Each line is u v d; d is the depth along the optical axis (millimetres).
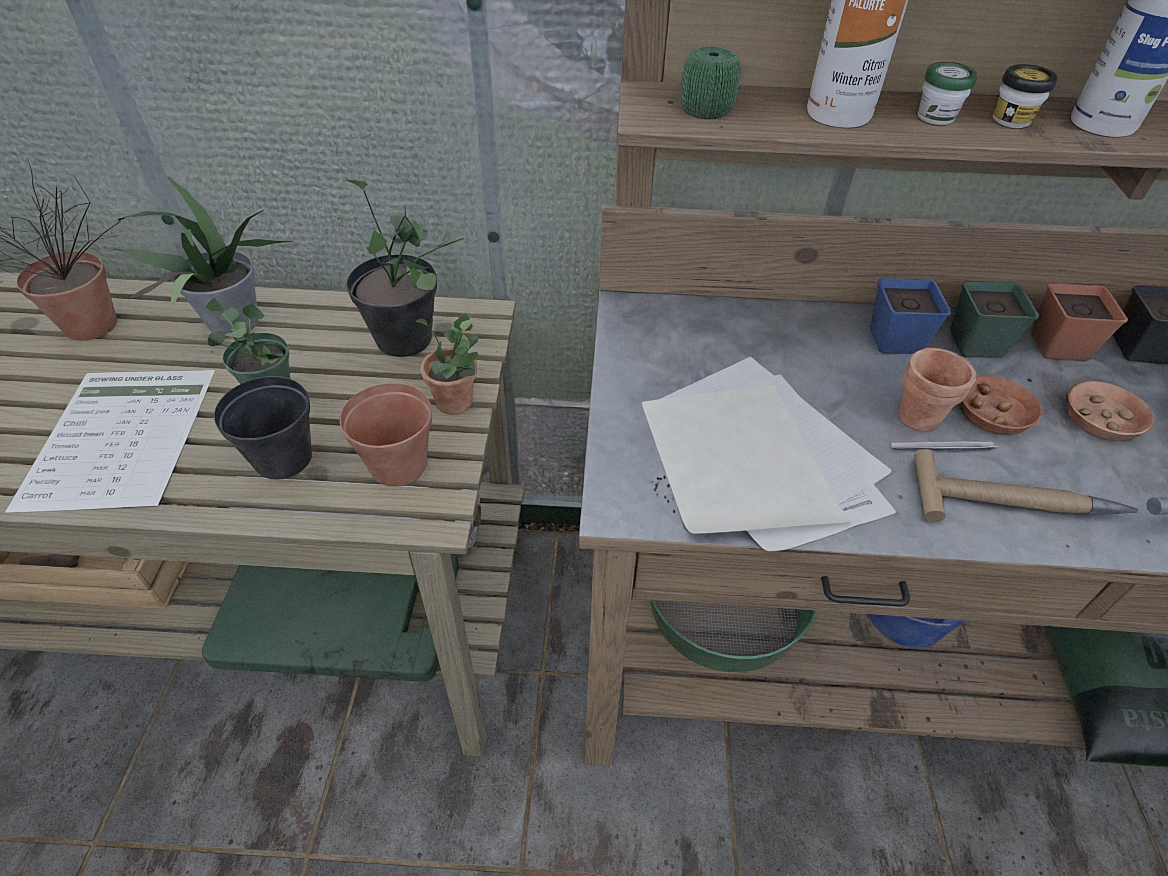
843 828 1559
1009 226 1219
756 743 1674
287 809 1563
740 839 1540
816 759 1653
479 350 1352
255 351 1165
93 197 3187
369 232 3040
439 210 3188
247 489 1124
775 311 1317
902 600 1050
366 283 1289
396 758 1637
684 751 1658
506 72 4200
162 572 1522
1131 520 1016
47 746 1644
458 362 1178
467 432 1233
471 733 1549
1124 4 996
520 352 2570
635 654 1515
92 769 1613
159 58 4186
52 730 1667
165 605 1540
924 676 1496
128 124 1313
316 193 3233
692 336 1265
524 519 2072
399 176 3374
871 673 1498
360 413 1120
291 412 1162
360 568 1118
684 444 1093
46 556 1571
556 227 3109
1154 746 1343
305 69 4160
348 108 3798
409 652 1444
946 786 1621
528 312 2722
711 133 985
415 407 1136
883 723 1430
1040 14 1009
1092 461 1088
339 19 4650
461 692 1408
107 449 1172
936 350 1095
